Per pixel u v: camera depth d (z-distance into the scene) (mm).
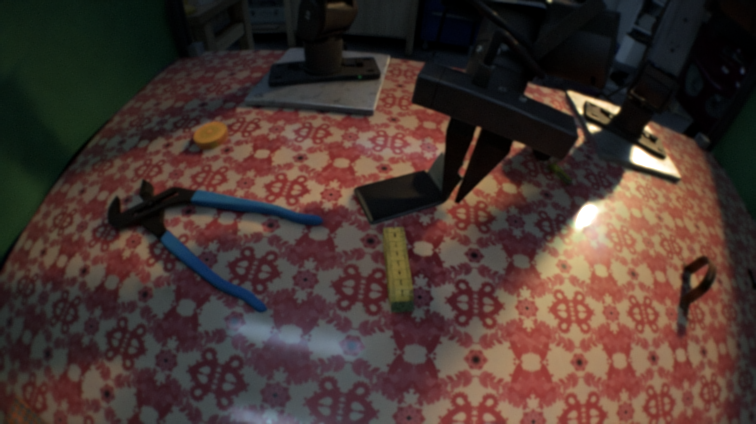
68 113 333
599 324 269
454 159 289
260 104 447
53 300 222
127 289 250
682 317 273
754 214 414
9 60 189
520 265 309
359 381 230
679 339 255
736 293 294
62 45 274
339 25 413
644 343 255
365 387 227
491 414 217
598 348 253
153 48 499
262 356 234
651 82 378
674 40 320
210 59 562
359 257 301
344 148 398
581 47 201
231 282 272
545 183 391
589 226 350
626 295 291
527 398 225
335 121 434
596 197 385
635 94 437
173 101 457
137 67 464
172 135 399
